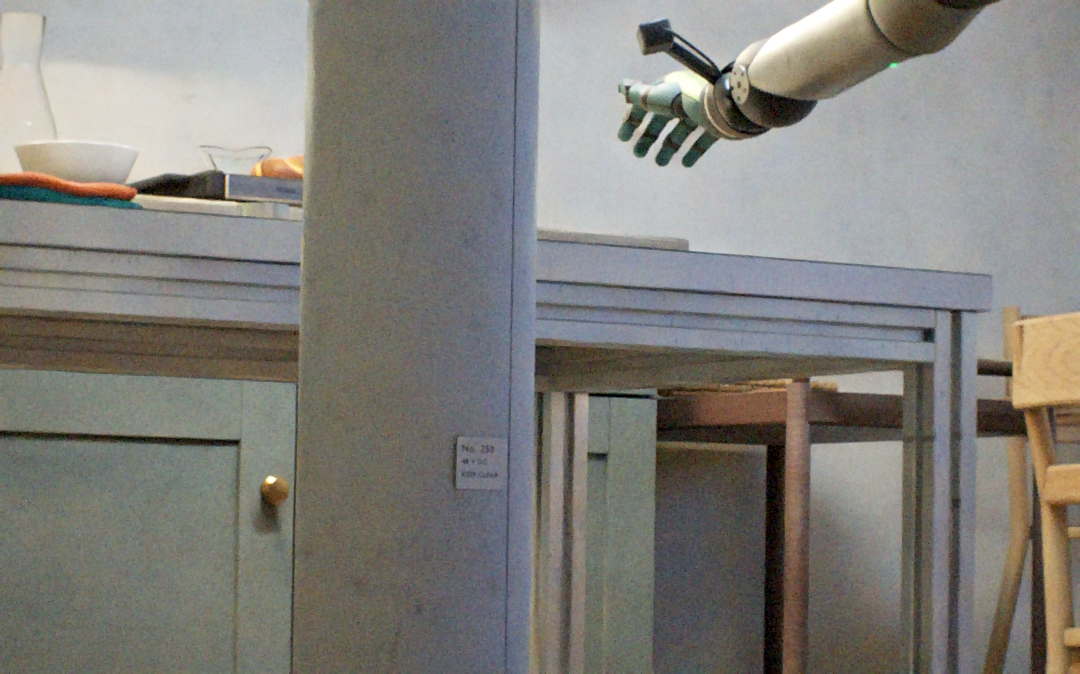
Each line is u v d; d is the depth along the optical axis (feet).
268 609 10.786
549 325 7.536
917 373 8.264
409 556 5.642
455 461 5.674
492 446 5.718
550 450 10.081
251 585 10.756
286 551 10.838
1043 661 11.744
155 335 9.349
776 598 13.488
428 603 5.639
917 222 14.264
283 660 10.804
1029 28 14.712
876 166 14.155
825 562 13.861
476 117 5.740
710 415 11.709
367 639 5.642
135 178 12.168
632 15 13.483
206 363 9.435
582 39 13.336
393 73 5.721
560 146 13.242
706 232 13.622
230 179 10.978
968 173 14.448
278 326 7.196
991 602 14.366
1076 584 14.657
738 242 13.711
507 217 5.780
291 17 12.584
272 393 10.847
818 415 11.222
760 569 13.667
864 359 8.083
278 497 10.721
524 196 5.833
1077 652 10.235
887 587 14.041
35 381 10.371
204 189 10.957
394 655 5.627
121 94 12.157
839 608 13.888
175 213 6.981
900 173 14.229
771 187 13.827
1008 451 13.628
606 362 9.842
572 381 9.966
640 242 11.620
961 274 8.202
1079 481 10.052
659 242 11.666
